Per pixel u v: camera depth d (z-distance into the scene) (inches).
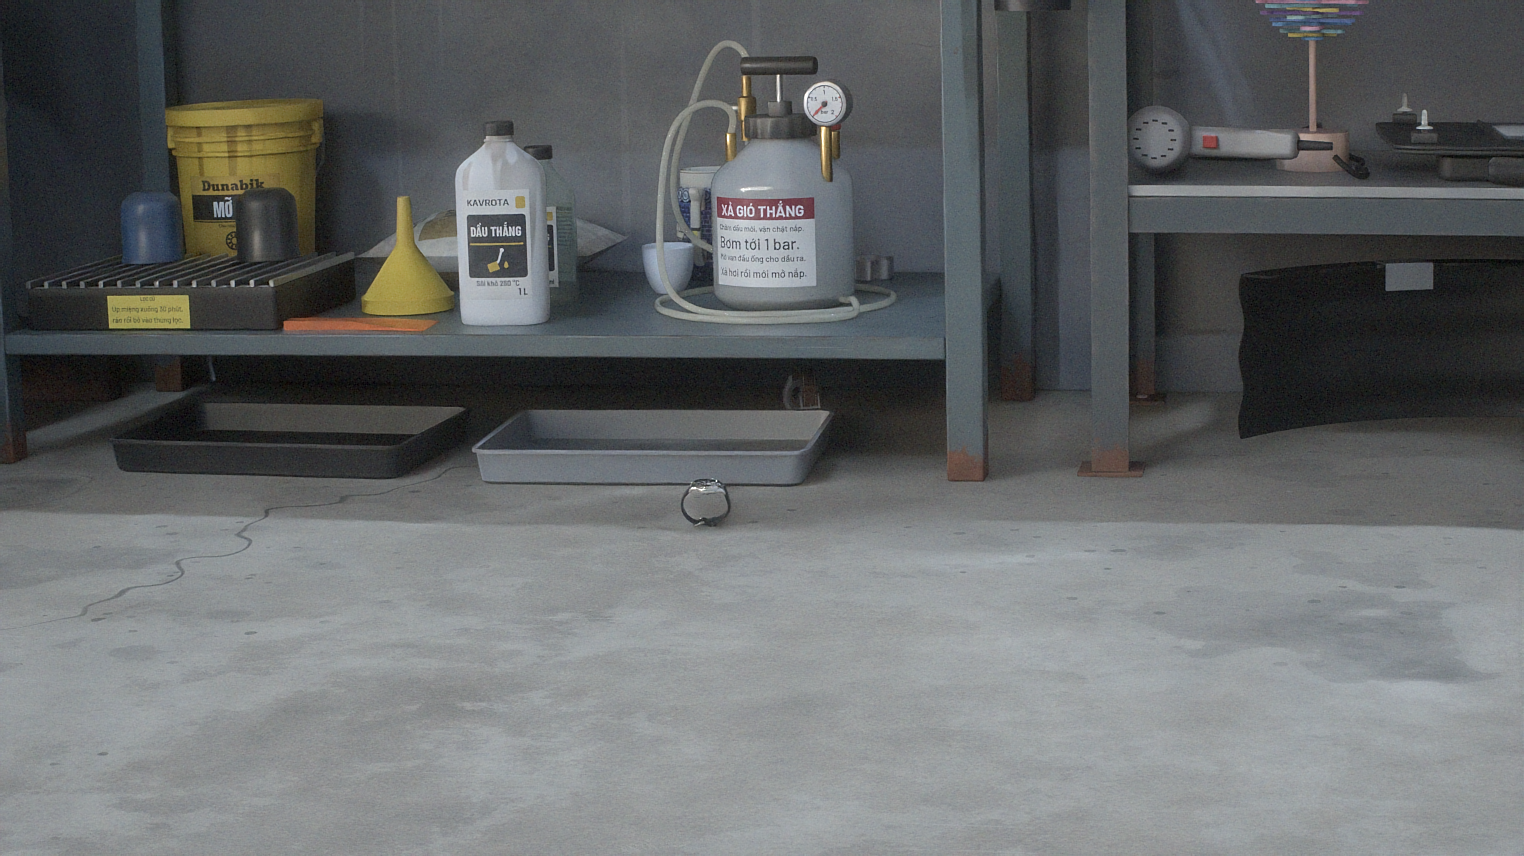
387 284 118.86
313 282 119.28
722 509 104.74
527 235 113.57
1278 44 123.91
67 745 75.11
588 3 130.97
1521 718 73.49
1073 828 66.07
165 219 122.40
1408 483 105.67
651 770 71.91
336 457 112.57
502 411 128.13
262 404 123.23
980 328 107.26
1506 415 119.37
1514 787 67.52
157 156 134.49
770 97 129.88
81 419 129.42
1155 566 93.21
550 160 132.97
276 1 134.55
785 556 96.49
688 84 130.66
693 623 87.39
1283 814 66.40
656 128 131.45
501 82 132.74
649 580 93.44
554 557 97.34
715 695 78.96
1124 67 105.66
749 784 70.48
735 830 66.81
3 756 74.09
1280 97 124.38
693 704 78.08
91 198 138.98
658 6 130.22
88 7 136.93
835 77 128.97
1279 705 75.89
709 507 105.18
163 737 75.81
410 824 67.83
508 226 113.44
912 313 114.58
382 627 87.87
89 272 121.34
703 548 98.13
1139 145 108.02
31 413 131.63
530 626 87.55
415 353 112.84
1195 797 68.06
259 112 125.73
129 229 122.38
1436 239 124.00
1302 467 109.49
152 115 134.12
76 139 138.52
